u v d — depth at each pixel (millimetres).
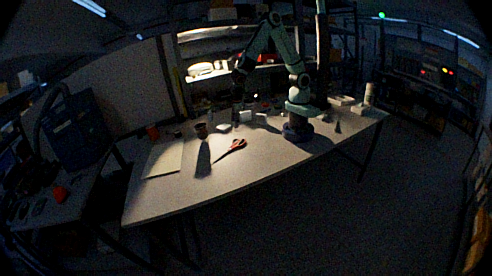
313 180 1502
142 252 815
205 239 1110
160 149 841
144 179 640
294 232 1081
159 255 972
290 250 962
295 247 974
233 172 630
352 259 774
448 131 1608
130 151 2462
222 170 648
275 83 2111
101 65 735
